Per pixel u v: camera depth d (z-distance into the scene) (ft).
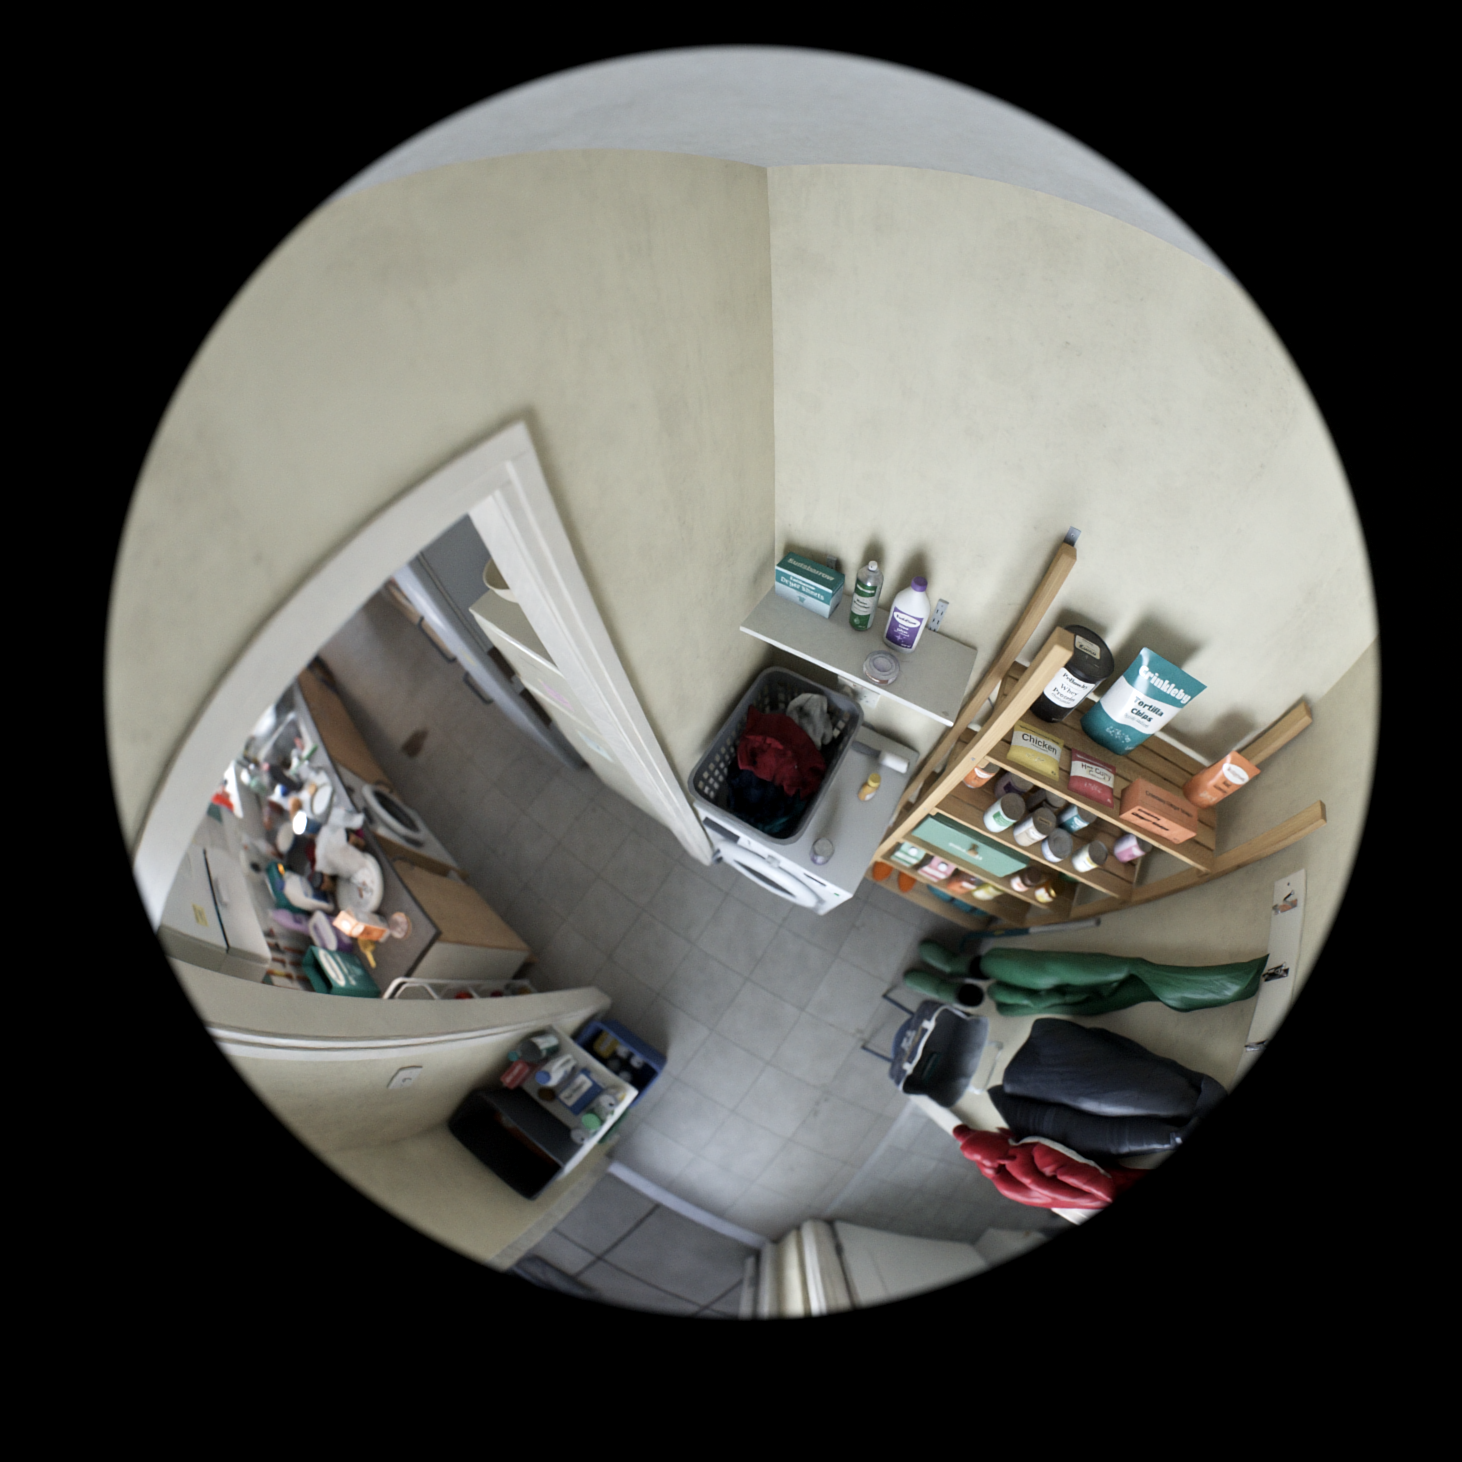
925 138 0.616
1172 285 0.745
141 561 0.319
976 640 3.246
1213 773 1.927
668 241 1.291
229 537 0.584
